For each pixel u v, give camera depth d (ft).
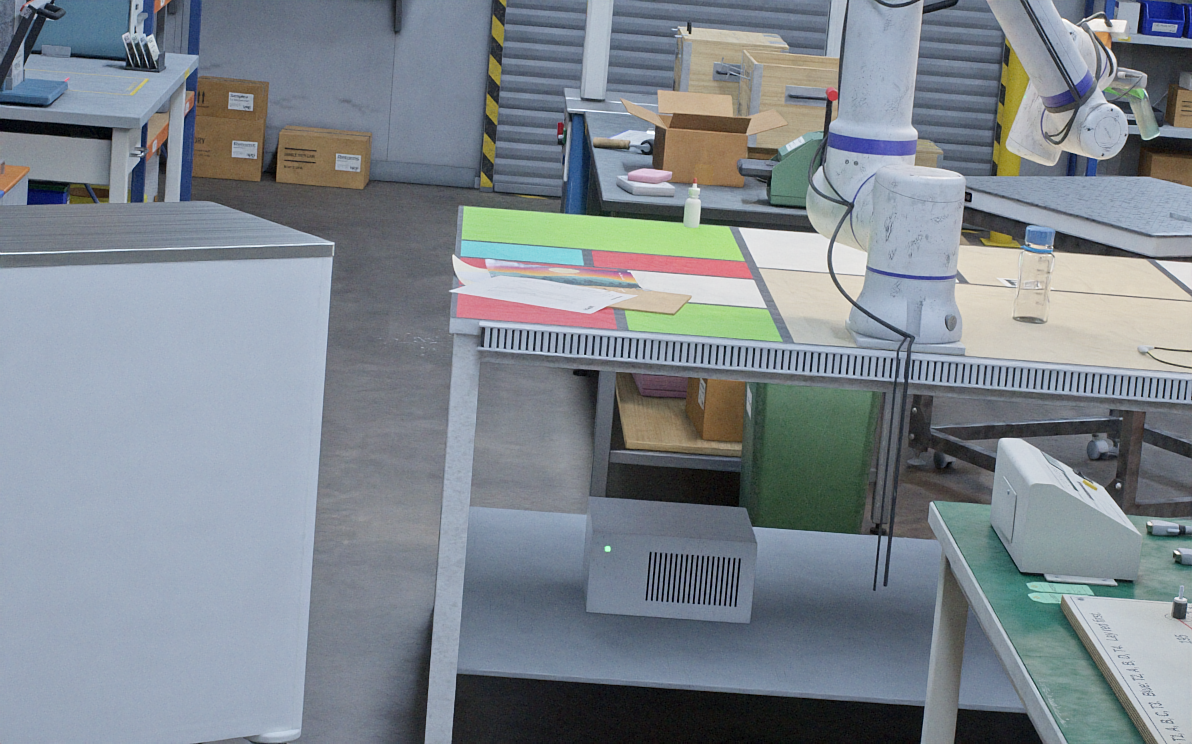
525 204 41.791
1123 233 25.501
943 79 42.634
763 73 27.646
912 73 18.245
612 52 42.397
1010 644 12.100
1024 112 18.826
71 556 16.539
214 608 17.136
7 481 16.223
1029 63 18.177
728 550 19.595
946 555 13.758
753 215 24.851
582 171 30.730
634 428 25.894
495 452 27.263
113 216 17.357
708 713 20.398
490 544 21.078
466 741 19.413
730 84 29.208
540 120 42.502
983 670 19.117
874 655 19.237
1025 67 18.244
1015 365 17.734
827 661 19.022
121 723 16.934
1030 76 18.273
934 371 17.735
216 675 17.233
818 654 19.155
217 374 16.842
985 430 28.337
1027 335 18.659
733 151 26.029
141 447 16.655
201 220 17.478
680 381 27.216
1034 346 18.318
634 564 19.589
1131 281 21.034
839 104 18.381
